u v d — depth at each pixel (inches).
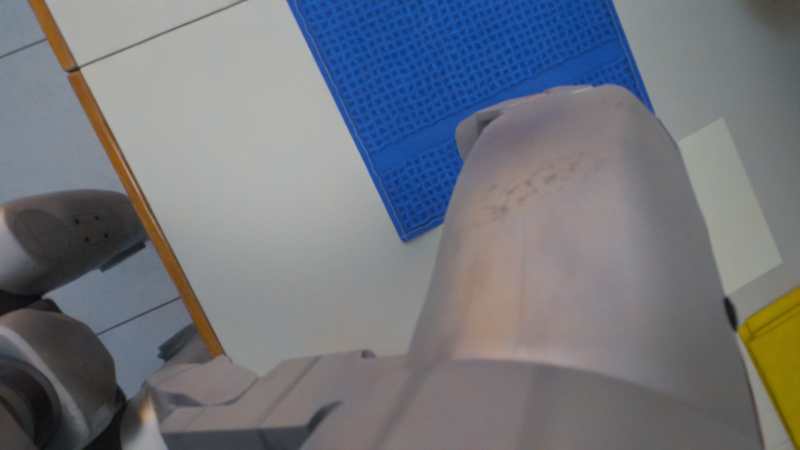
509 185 3.07
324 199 17.29
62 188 45.01
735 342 2.52
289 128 16.93
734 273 19.56
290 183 17.09
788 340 19.73
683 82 18.63
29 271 19.62
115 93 16.12
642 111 3.60
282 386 3.87
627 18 18.13
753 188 19.39
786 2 18.89
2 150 44.10
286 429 3.33
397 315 17.99
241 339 17.34
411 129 17.36
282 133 16.91
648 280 2.33
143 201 16.53
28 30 43.54
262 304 17.33
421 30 17.10
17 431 14.51
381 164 17.33
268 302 17.35
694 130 18.86
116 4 15.90
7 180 44.37
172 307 47.17
